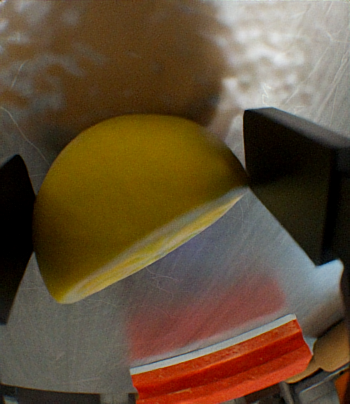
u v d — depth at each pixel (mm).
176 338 189
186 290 147
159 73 72
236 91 81
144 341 183
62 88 68
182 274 136
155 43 66
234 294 162
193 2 60
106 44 63
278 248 141
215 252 130
